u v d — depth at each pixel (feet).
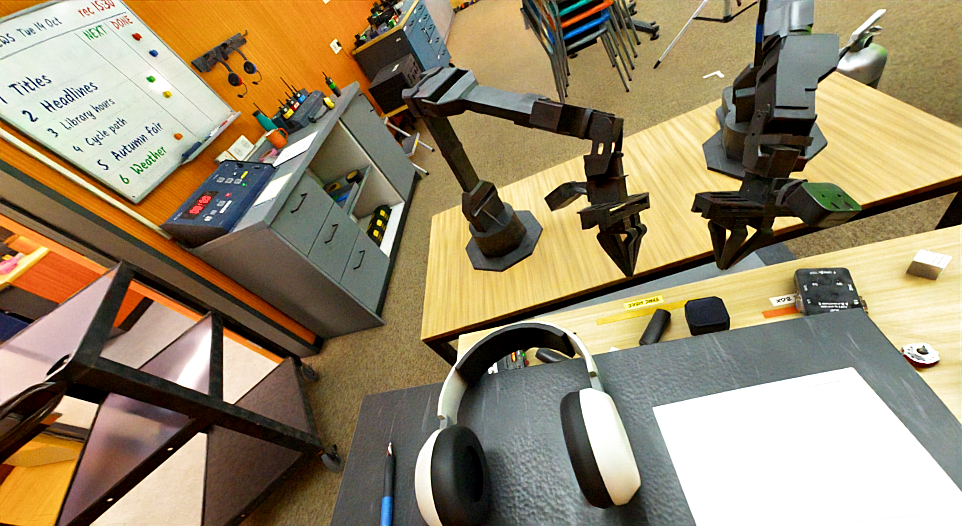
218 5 7.470
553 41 8.047
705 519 0.852
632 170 3.020
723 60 7.819
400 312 7.101
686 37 9.086
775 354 1.002
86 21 5.275
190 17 6.821
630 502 0.932
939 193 2.023
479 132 10.653
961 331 1.526
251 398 6.366
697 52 8.447
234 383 7.957
